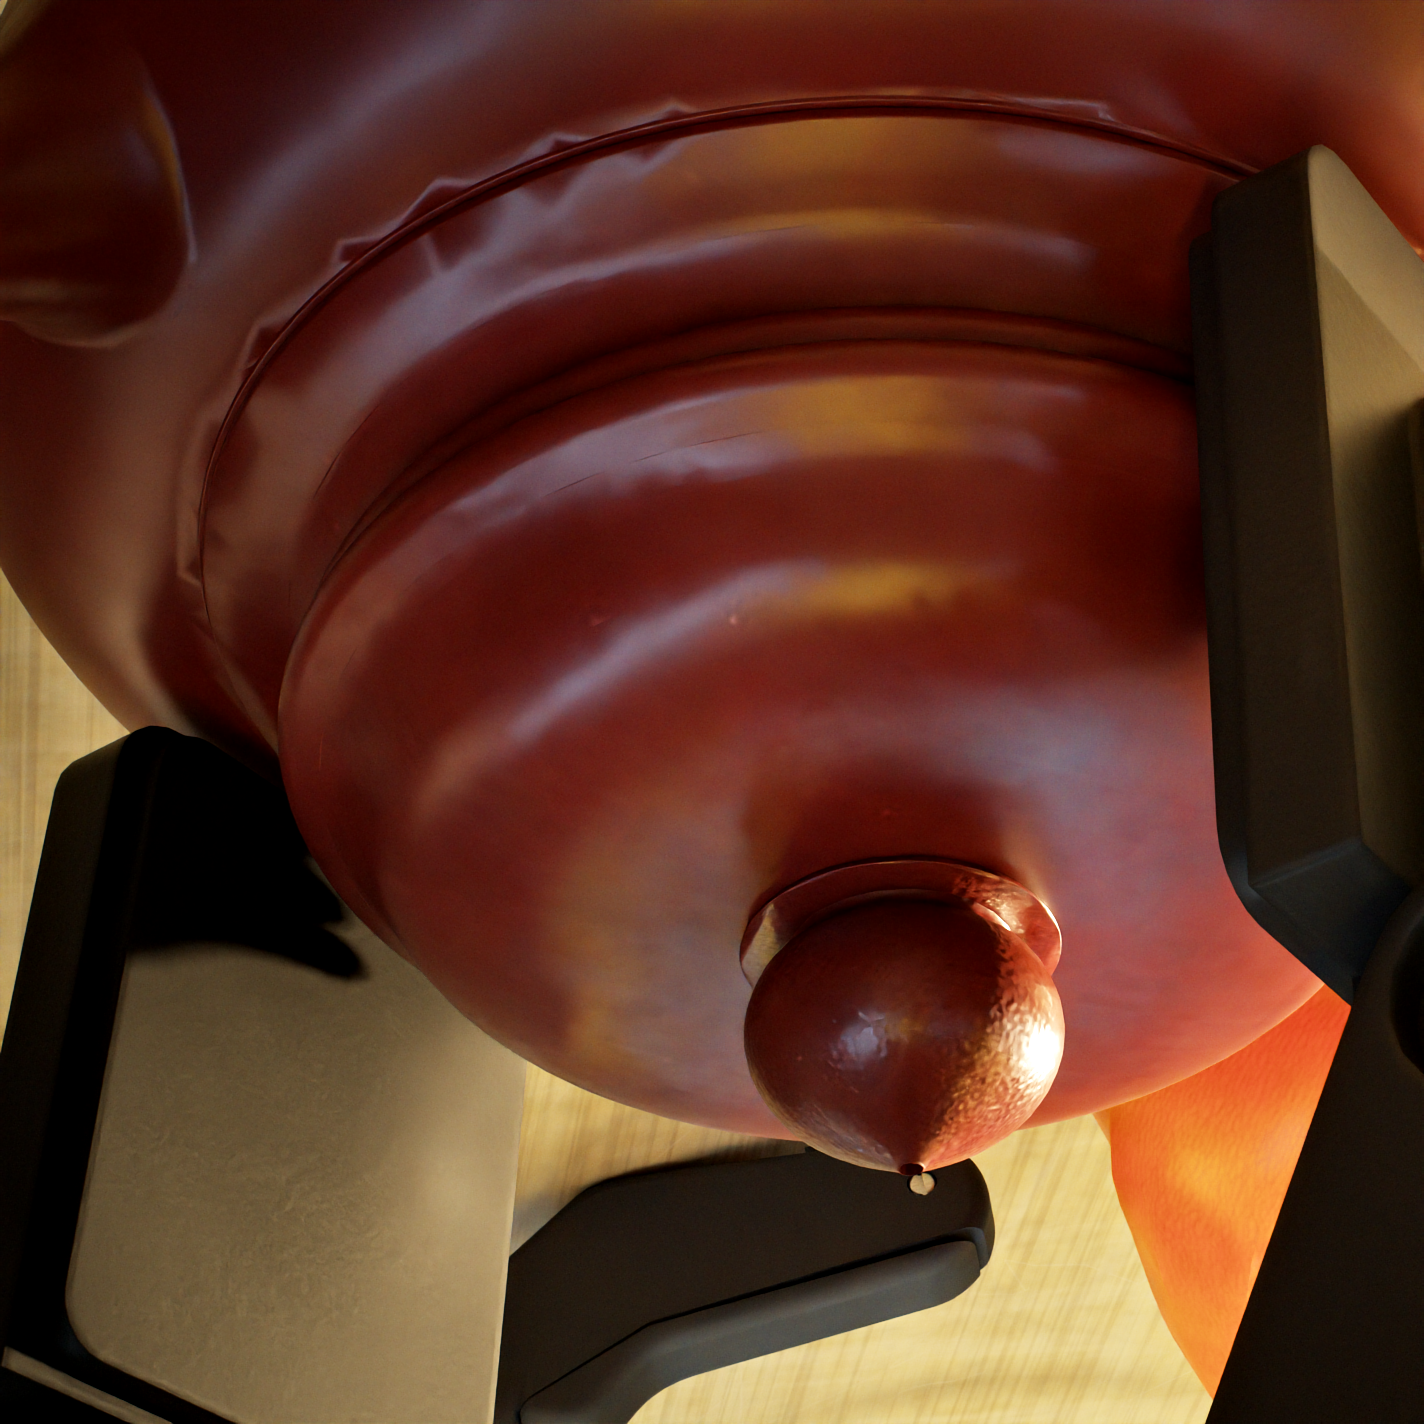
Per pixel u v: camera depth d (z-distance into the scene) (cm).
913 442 14.2
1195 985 16.7
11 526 16.9
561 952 16.0
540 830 15.2
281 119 14.4
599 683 14.4
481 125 14.3
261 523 16.0
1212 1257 29.4
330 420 15.4
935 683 14.5
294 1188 16.8
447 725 14.8
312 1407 16.4
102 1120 15.8
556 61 14.1
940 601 14.2
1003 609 14.3
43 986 16.4
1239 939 16.4
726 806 15.0
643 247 14.6
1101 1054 17.2
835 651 14.3
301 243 14.8
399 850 15.5
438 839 15.3
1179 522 14.6
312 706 15.5
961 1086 15.2
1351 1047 11.7
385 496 15.0
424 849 15.4
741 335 14.3
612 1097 17.4
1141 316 14.9
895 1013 15.0
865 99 14.3
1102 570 14.4
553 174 14.4
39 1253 15.4
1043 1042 15.5
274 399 15.4
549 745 14.7
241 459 15.7
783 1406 40.9
